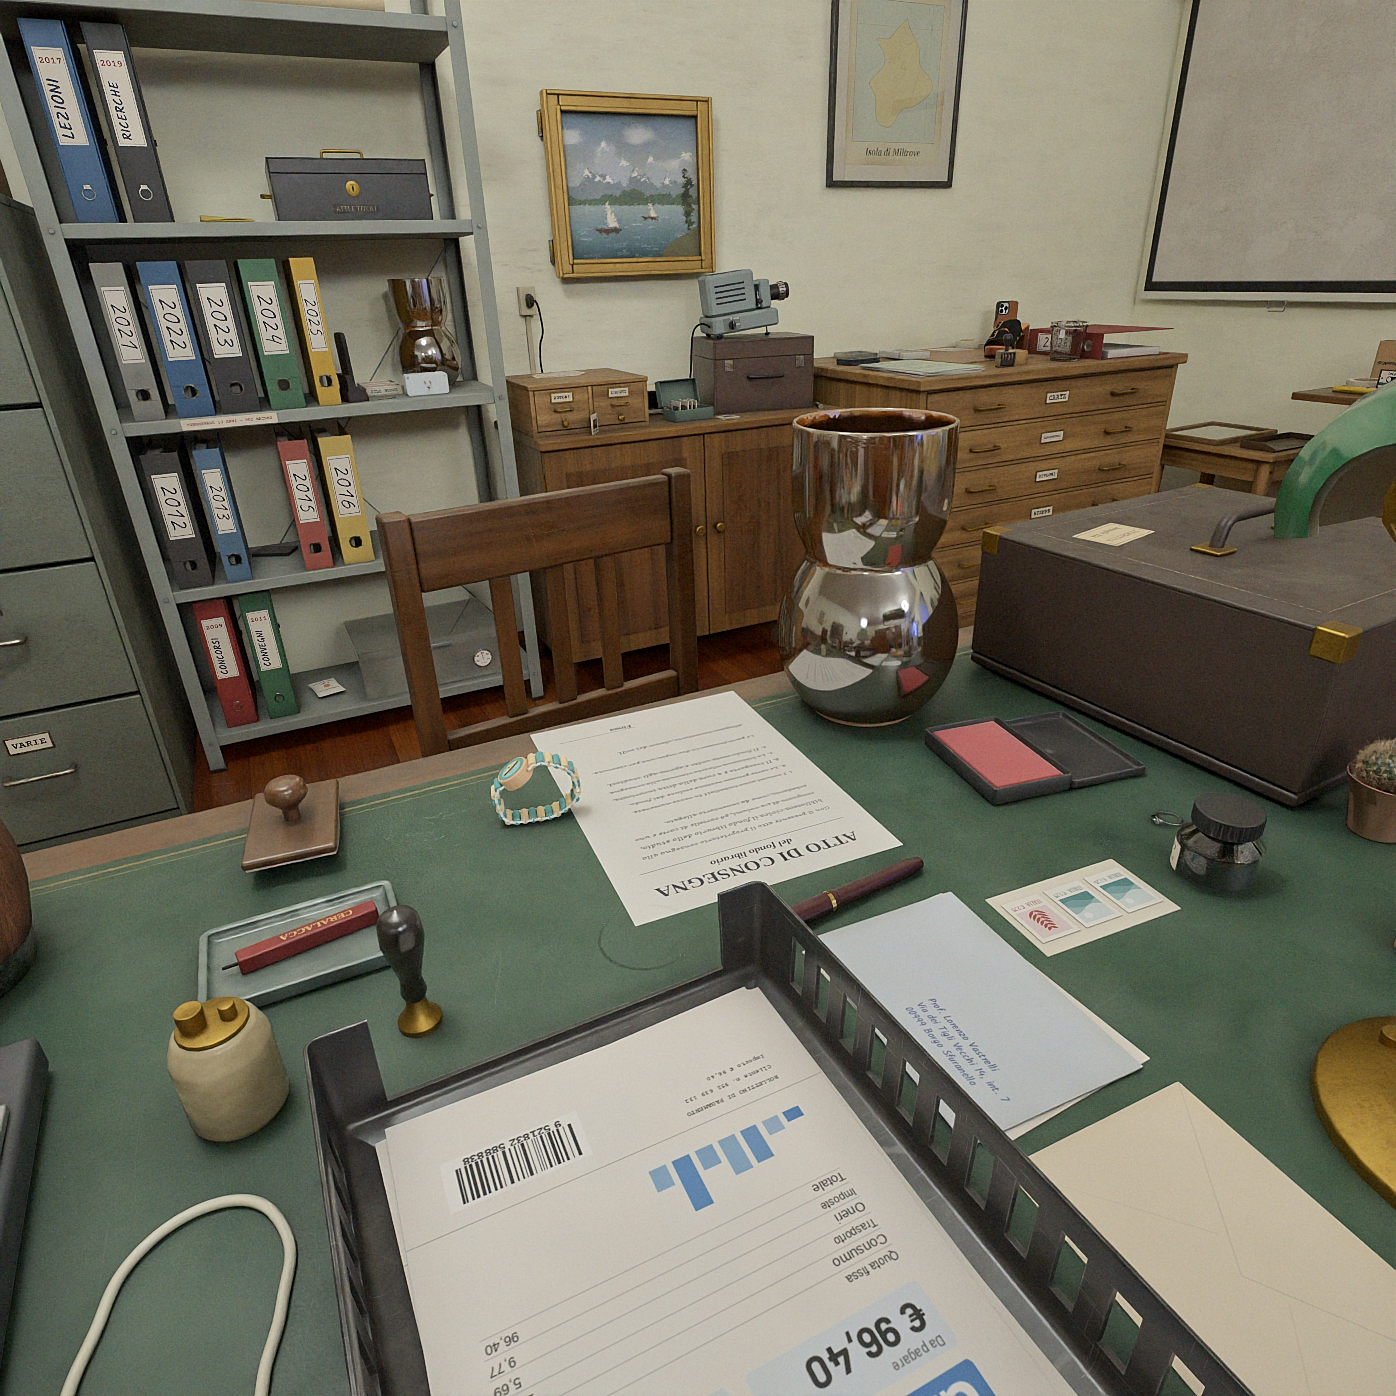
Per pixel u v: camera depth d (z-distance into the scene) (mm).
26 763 1887
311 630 2650
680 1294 365
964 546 2710
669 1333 352
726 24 2526
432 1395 335
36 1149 448
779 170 2750
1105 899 594
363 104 2225
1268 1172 415
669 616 1322
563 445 2301
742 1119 439
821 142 2775
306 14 1829
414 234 2105
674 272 2654
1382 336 2844
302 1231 405
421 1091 461
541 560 1156
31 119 1954
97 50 1738
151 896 631
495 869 646
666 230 2621
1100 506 948
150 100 2046
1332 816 673
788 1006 512
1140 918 576
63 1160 442
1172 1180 413
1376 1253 381
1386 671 667
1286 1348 348
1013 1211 372
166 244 2157
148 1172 434
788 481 2648
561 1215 397
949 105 2904
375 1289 376
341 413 2137
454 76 1979
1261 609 663
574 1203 402
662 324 2770
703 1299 363
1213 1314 360
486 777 765
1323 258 2906
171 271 1901
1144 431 2856
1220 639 694
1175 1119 442
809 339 2596
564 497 1142
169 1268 391
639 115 2471
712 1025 494
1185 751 745
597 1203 402
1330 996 512
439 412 2578
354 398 2167
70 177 1791
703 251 2671
